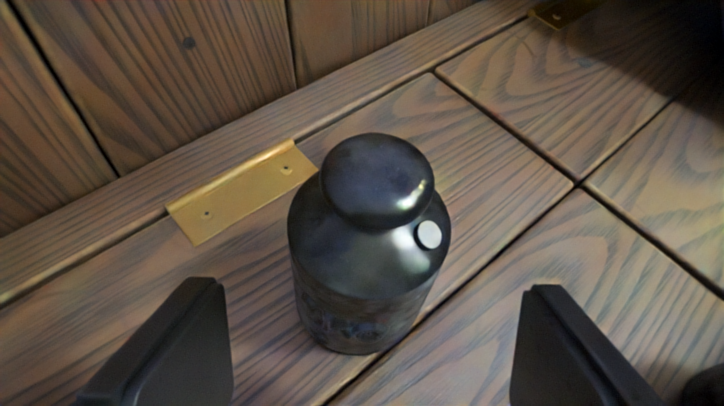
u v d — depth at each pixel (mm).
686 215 221
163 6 180
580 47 295
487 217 212
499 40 292
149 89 198
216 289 90
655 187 230
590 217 216
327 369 168
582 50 293
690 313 191
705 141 253
